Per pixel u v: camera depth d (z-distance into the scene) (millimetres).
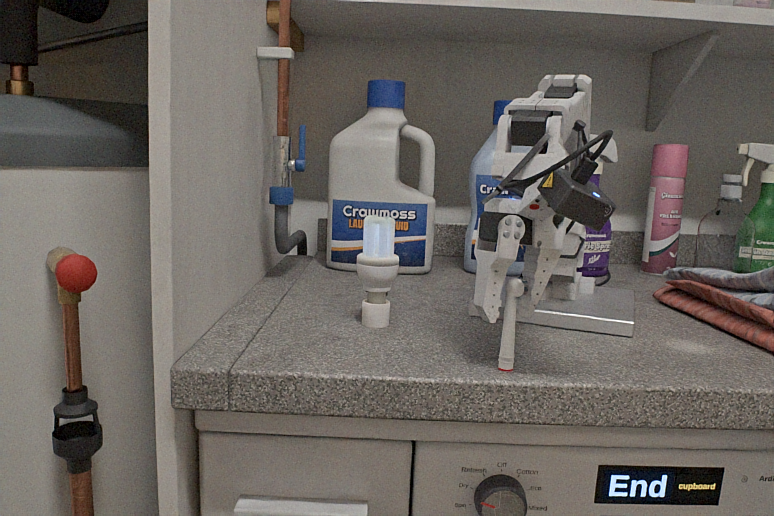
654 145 996
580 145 558
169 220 494
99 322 648
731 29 848
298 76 1076
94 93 1082
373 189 902
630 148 1091
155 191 491
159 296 505
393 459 563
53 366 624
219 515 574
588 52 1065
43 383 621
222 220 651
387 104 899
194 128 543
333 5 835
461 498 569
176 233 509
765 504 569
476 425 557
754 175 1097
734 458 561
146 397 704
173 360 514
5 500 620
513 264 943
